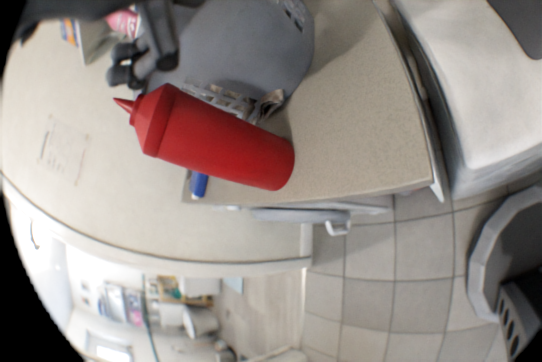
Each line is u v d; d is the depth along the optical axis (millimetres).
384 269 803
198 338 1423
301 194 227
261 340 1098
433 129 877
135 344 606
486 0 137
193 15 151
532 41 78
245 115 317
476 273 347
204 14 158
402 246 791
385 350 528
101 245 346
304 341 871
